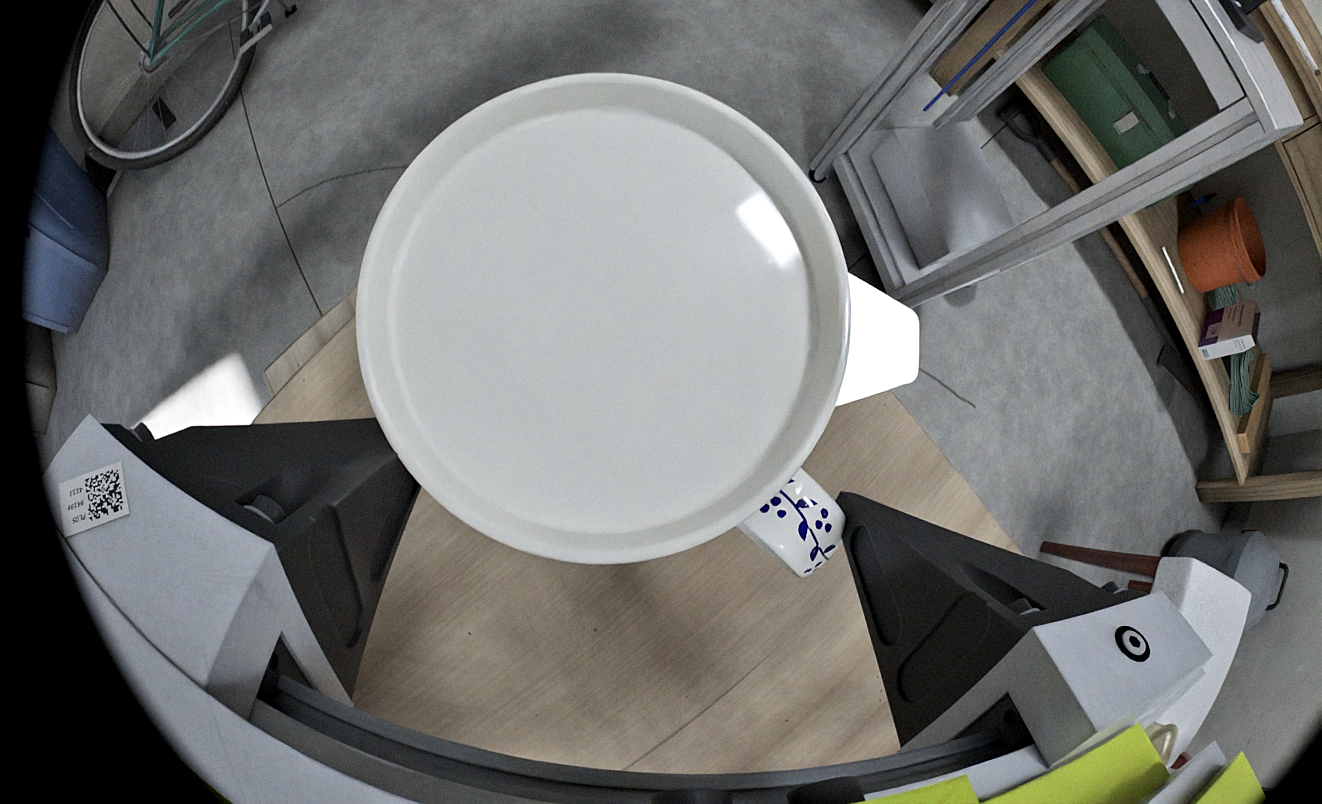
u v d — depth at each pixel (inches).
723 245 3.92
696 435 3.56
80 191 16.19
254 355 28.66
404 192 3.16
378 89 35.84
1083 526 42.87
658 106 3.96
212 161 29.79
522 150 3.71
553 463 3.28
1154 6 38.87
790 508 4.11
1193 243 41.79
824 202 43.16
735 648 7.20
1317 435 40.77
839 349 3.65
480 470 3.15
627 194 3.83
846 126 35.81
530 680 6.30
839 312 3.73
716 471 3.54
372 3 37.25
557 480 3.26
